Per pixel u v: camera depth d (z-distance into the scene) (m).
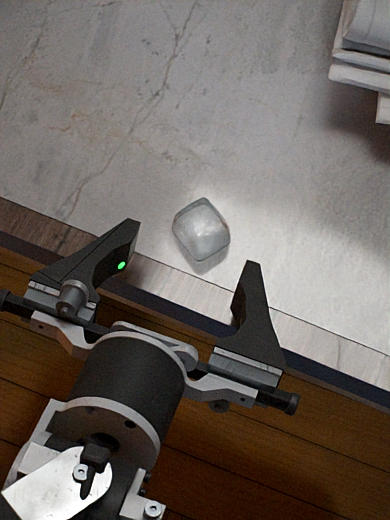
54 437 0.468
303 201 0.653
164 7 0.719
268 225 0.647
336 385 0.634
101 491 0.437
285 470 1.367
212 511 1.346
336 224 0.646
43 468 0.439
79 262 0.569
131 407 0.484
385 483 1.357
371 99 0.684
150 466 0.500
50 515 0.427
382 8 0.624
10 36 0.711
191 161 0.667
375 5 0.623
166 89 0.690
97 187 0.660
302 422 1.394
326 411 1.400
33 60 0.702
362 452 1.375
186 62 0.699
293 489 1.356
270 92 0.688
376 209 0.650
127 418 0.480
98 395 0.486
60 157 0.670
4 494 0.429
